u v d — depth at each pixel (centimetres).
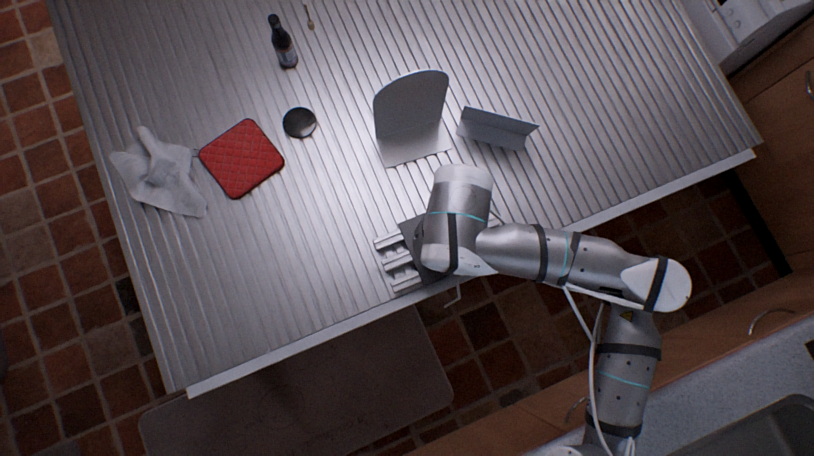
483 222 95.2
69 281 204.3
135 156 139.5
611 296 95.3
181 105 146.3
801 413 119.9
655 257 98.2
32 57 225.4
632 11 157.2
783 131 180.4
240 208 139.0
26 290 202.9
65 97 221.8
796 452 126.2
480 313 207.3
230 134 142.6
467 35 154.7
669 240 217.0
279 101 146.4
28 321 200.5
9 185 212.1
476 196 94.6
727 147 148.2
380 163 144.6
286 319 132.9
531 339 205.7
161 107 144.7
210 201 139.2
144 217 137.5
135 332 200.9
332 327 133.2
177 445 191.7
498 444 143.6
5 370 194.0
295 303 133.9
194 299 133.2
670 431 113.7
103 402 194.9
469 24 154.2
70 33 148.8
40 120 218.9
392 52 151.2
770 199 197.4
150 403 195.4
